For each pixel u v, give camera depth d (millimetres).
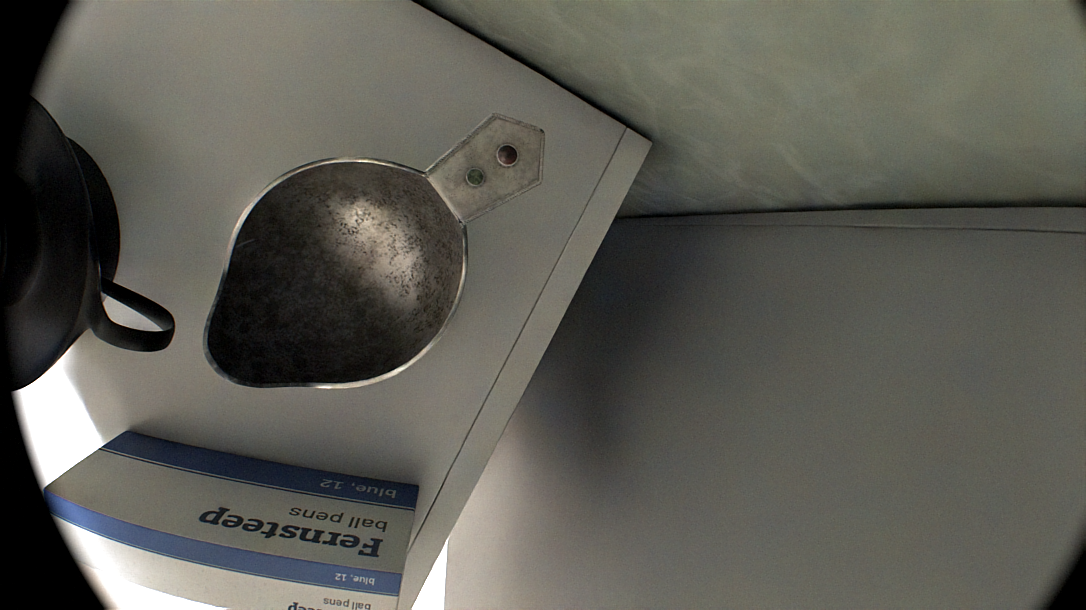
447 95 234
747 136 201
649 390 299
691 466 226
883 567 124
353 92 226
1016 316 122
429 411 247
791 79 147
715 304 276
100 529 156
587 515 294
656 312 343
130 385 217
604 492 289
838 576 135
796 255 229
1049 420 103
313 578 175
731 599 166
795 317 210
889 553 125
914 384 143
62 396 209
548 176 247
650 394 295
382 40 226
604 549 258
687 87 187
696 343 275
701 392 248
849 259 196
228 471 214
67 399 210
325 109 224
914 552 118
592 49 195
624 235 505
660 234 410
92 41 197
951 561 108
